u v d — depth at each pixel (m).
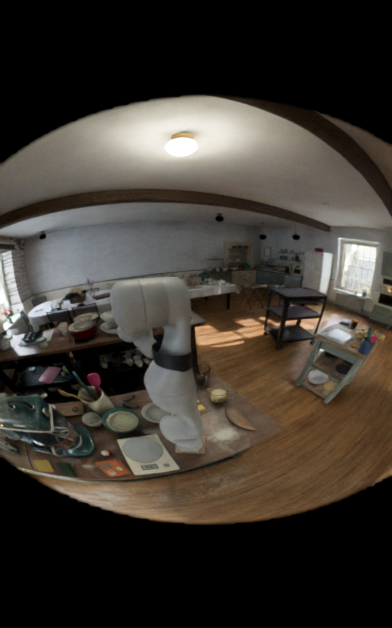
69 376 1.338
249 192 2.056
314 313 2.540
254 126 0.328
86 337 1.268
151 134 0.420
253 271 6.266
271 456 0.858
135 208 2.773
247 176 1.408
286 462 0.744
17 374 1.117
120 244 4.304
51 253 3.390
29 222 1.661
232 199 2.374
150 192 1.800
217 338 3.072
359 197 1.269
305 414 1.335
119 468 0.275
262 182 1.567
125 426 0.523
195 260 5.595
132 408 0.685
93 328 1.312
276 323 3.611
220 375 2.120
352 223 2.910
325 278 4.407
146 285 0.231
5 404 0.211
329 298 4.782
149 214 3.520
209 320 3.829
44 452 0.203
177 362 0.269
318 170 0.898
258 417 0.641
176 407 0.287
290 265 5.715
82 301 3.065
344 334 1.372
